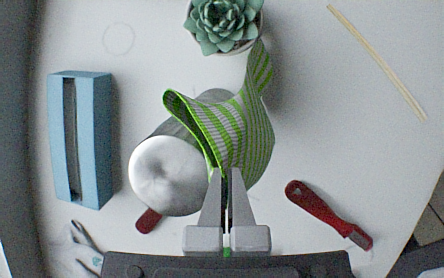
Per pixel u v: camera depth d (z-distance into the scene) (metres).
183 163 0.206
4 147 0.432
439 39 0.306
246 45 0.300
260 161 0.237
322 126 0.376
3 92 0.401
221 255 0.117
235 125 0.184
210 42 0.300
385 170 0.377
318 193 0.405
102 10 0.379
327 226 0.418
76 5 0.382
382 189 0.386
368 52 0.334
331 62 0.350
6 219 0.459
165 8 0.365
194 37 0.307
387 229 0.403
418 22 0.307
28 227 0.537
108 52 0.397
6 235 0.461
